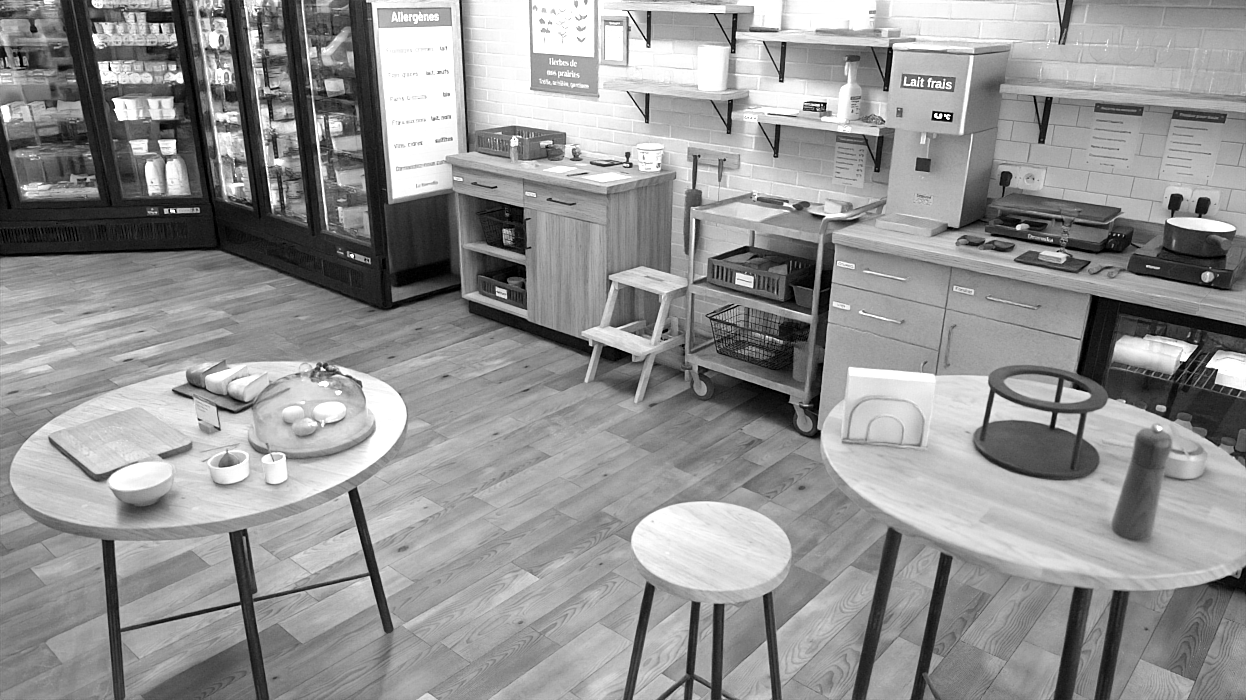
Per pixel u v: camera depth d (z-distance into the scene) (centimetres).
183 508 194.6
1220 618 279.0
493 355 469.6
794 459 370.0
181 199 627.2
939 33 357.1
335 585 289.1
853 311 347.0
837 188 404.1
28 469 209.2
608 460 367.3
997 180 353.7
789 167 416.9
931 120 328.2
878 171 388.8
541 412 407.8
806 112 388.6
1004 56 333.9
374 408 241.5
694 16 427.7
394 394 249.8
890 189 356.2
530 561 302.4
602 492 344.1
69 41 580.4
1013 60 342.2
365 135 490.2
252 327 503.3
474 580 292.4
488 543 311.8
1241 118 301.0
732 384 439.1
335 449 218.0
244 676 250.7
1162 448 131.1
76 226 622.6
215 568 296.6
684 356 450.0
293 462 213.8
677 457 370.4
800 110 391.5
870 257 336.2
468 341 487.5
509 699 243.9
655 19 442.6
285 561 300.7
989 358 317.2
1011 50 341.7
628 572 297.4
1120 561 131.8
